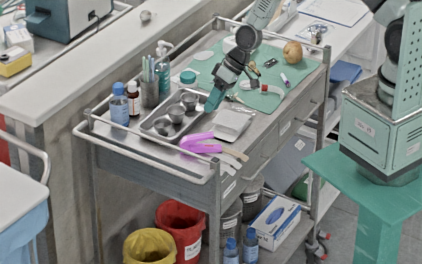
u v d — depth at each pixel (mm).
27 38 2931
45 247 2748
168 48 3107
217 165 2384
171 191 2563
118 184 3042
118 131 2613
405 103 2184
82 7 3026
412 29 2073
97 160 2689
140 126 2581
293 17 3444
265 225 3183
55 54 2892
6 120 2577
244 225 3297
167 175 2543
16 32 2969
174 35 3121
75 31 3022
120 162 2633
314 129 3302
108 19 3194
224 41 3008
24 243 2340
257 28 2383
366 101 2266
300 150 3822
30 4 3007
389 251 2556
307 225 3301
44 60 2921
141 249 2988
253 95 2800
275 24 3296
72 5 2966
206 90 2823
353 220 3761
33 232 2367
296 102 2821
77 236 2890
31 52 2951
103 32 2940
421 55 2143
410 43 2091
